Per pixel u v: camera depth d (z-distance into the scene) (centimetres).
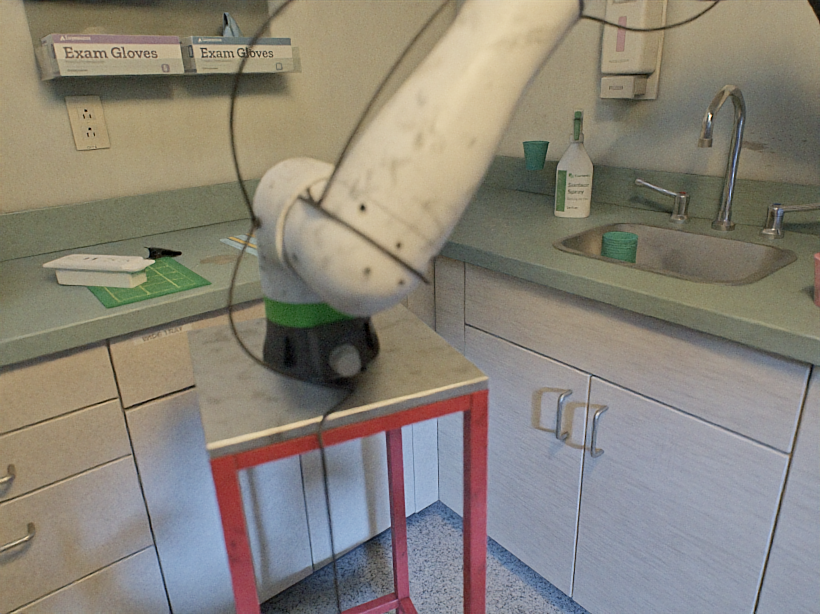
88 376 94.8
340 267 50.7
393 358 75.7
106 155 133.4
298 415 63.4
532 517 132.3
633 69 135.7
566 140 165.7
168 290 101.7
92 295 101.5
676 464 99.4
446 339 140.8
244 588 65.6
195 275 109.4
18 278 112.4
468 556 79.5
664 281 98.1
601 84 142.5
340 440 64.7
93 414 96.9
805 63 117.4
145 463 104.8
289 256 58.7
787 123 122.4
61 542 98.9
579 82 157.9
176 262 118.1
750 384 86.2
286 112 158.2
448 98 50.9
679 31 134.7
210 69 130.0
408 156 50.3
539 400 121.3
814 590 86.4
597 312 104.4
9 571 94.8
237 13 143.7
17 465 91.5
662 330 95.2
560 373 114.9
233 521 62.4
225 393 68.5
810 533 84.8
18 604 97.0
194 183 147.5
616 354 103.4
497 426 134.0
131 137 135.8
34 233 126.7
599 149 158.2
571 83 159.9
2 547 89.9
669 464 100.5
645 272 102.9
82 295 101.7
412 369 72.6
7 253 124.5
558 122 166.3
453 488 154.4
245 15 145.0
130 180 138.0
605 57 140.3
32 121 123.1
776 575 90.4
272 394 67.9
